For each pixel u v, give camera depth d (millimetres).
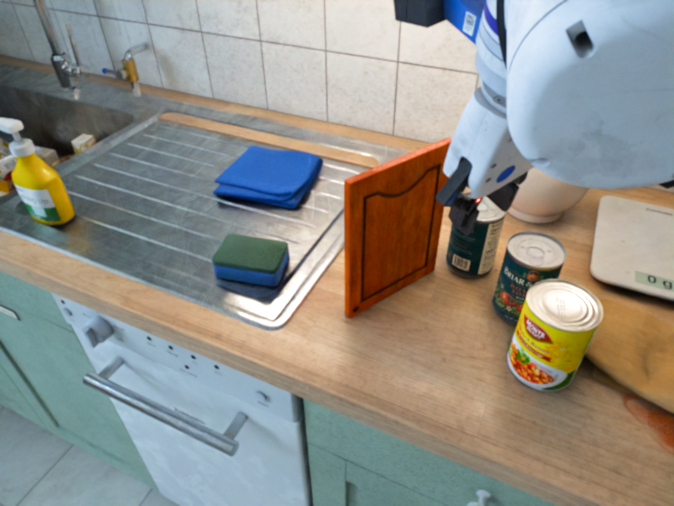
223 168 935
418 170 566
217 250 701
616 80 188
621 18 171
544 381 545
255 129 1048
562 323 500
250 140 1021
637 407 539
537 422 526
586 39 188
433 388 560
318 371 579
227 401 749
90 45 1246
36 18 1273
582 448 504
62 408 1225
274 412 693
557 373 534
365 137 1018
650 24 169
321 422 670
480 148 418
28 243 766
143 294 679
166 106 1138
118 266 717
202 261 735
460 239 663
